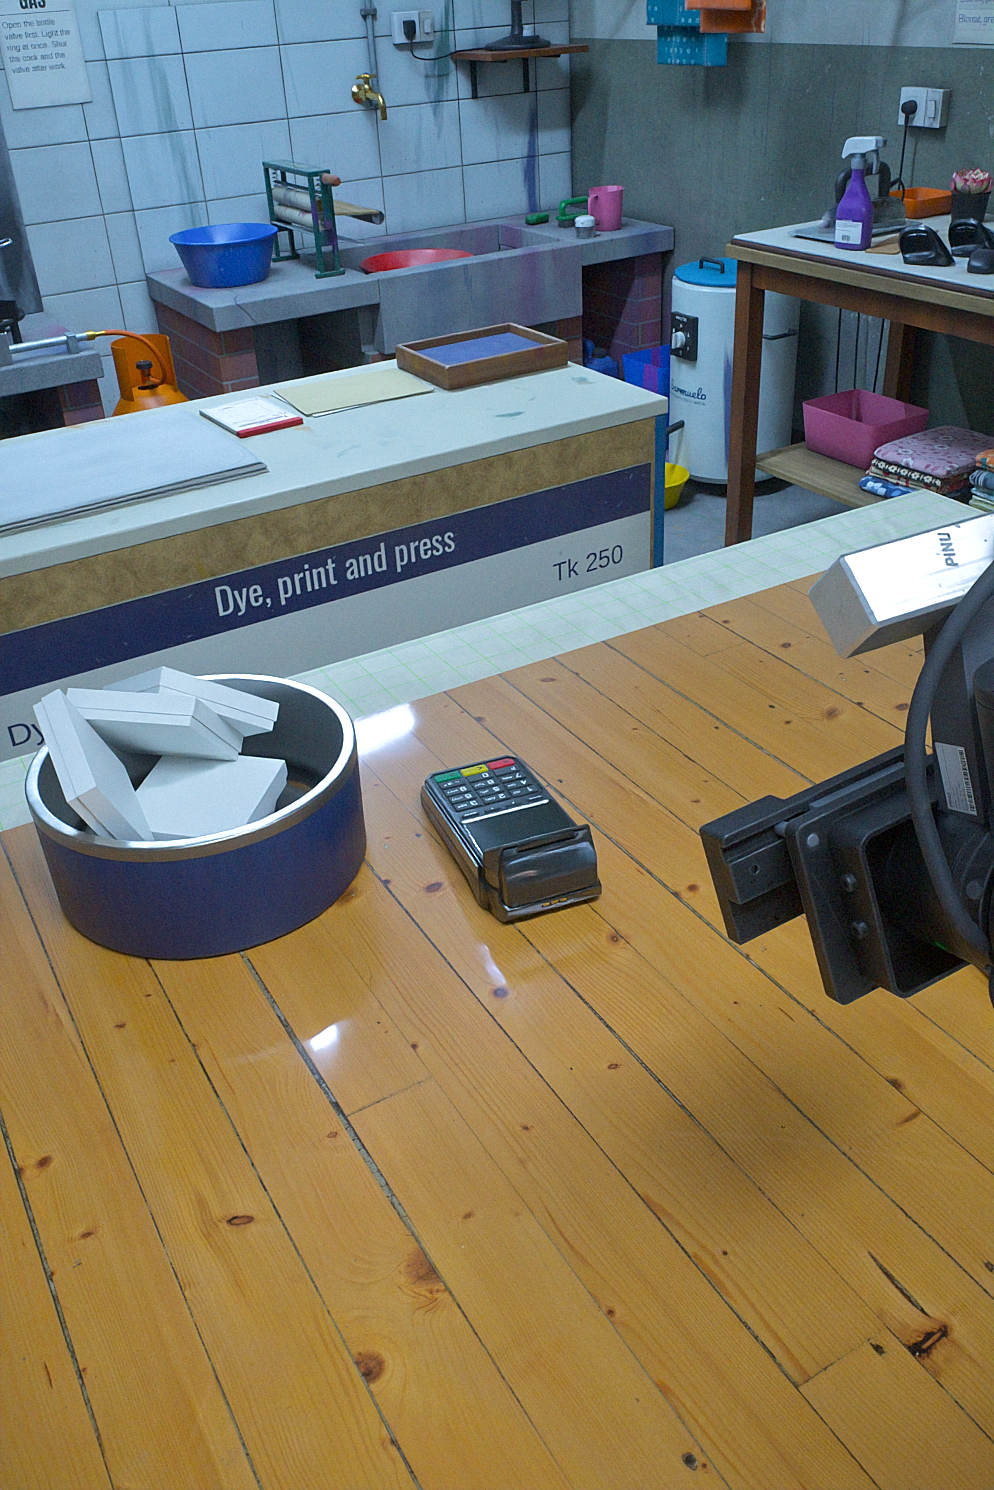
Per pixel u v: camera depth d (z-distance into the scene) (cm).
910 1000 73.7
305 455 158.0
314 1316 58.3
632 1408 53.8
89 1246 62.1
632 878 84.8
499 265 380.1
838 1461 51.4
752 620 116.2
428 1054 72.0
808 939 78.6
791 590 121.2
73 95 355.6
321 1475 52.0
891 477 297.9
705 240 395.8
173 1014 75.9
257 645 153.7
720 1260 59.7
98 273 379.6
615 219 404.1
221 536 146.1
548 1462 52.0
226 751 86.8
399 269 371.1
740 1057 70.6
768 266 288.1
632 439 170.7
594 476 169.2
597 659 111.3
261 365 417.7
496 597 169.3
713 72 370.4
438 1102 68.9
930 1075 68.7
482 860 81.6
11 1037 74.9
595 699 105.4
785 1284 58.4
